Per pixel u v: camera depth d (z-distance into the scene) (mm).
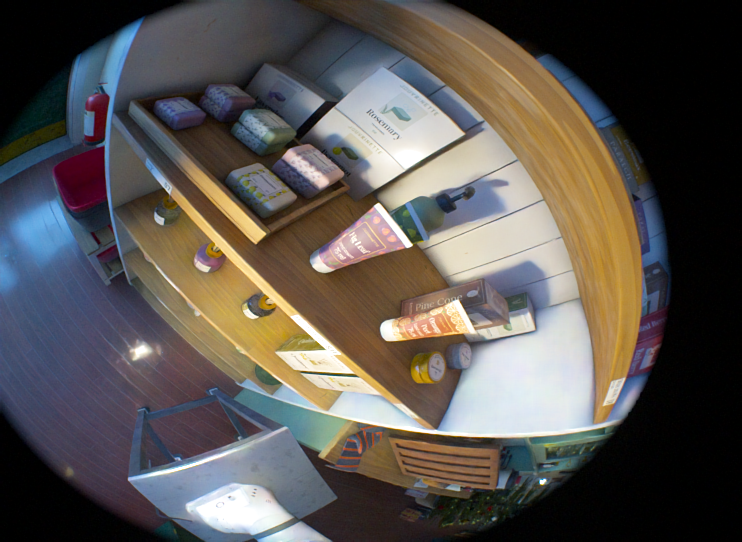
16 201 677
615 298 77
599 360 147
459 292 297
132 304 1045
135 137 226
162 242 509
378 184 373
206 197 261
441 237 448
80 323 840
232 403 769
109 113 211
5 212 615
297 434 612
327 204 373
